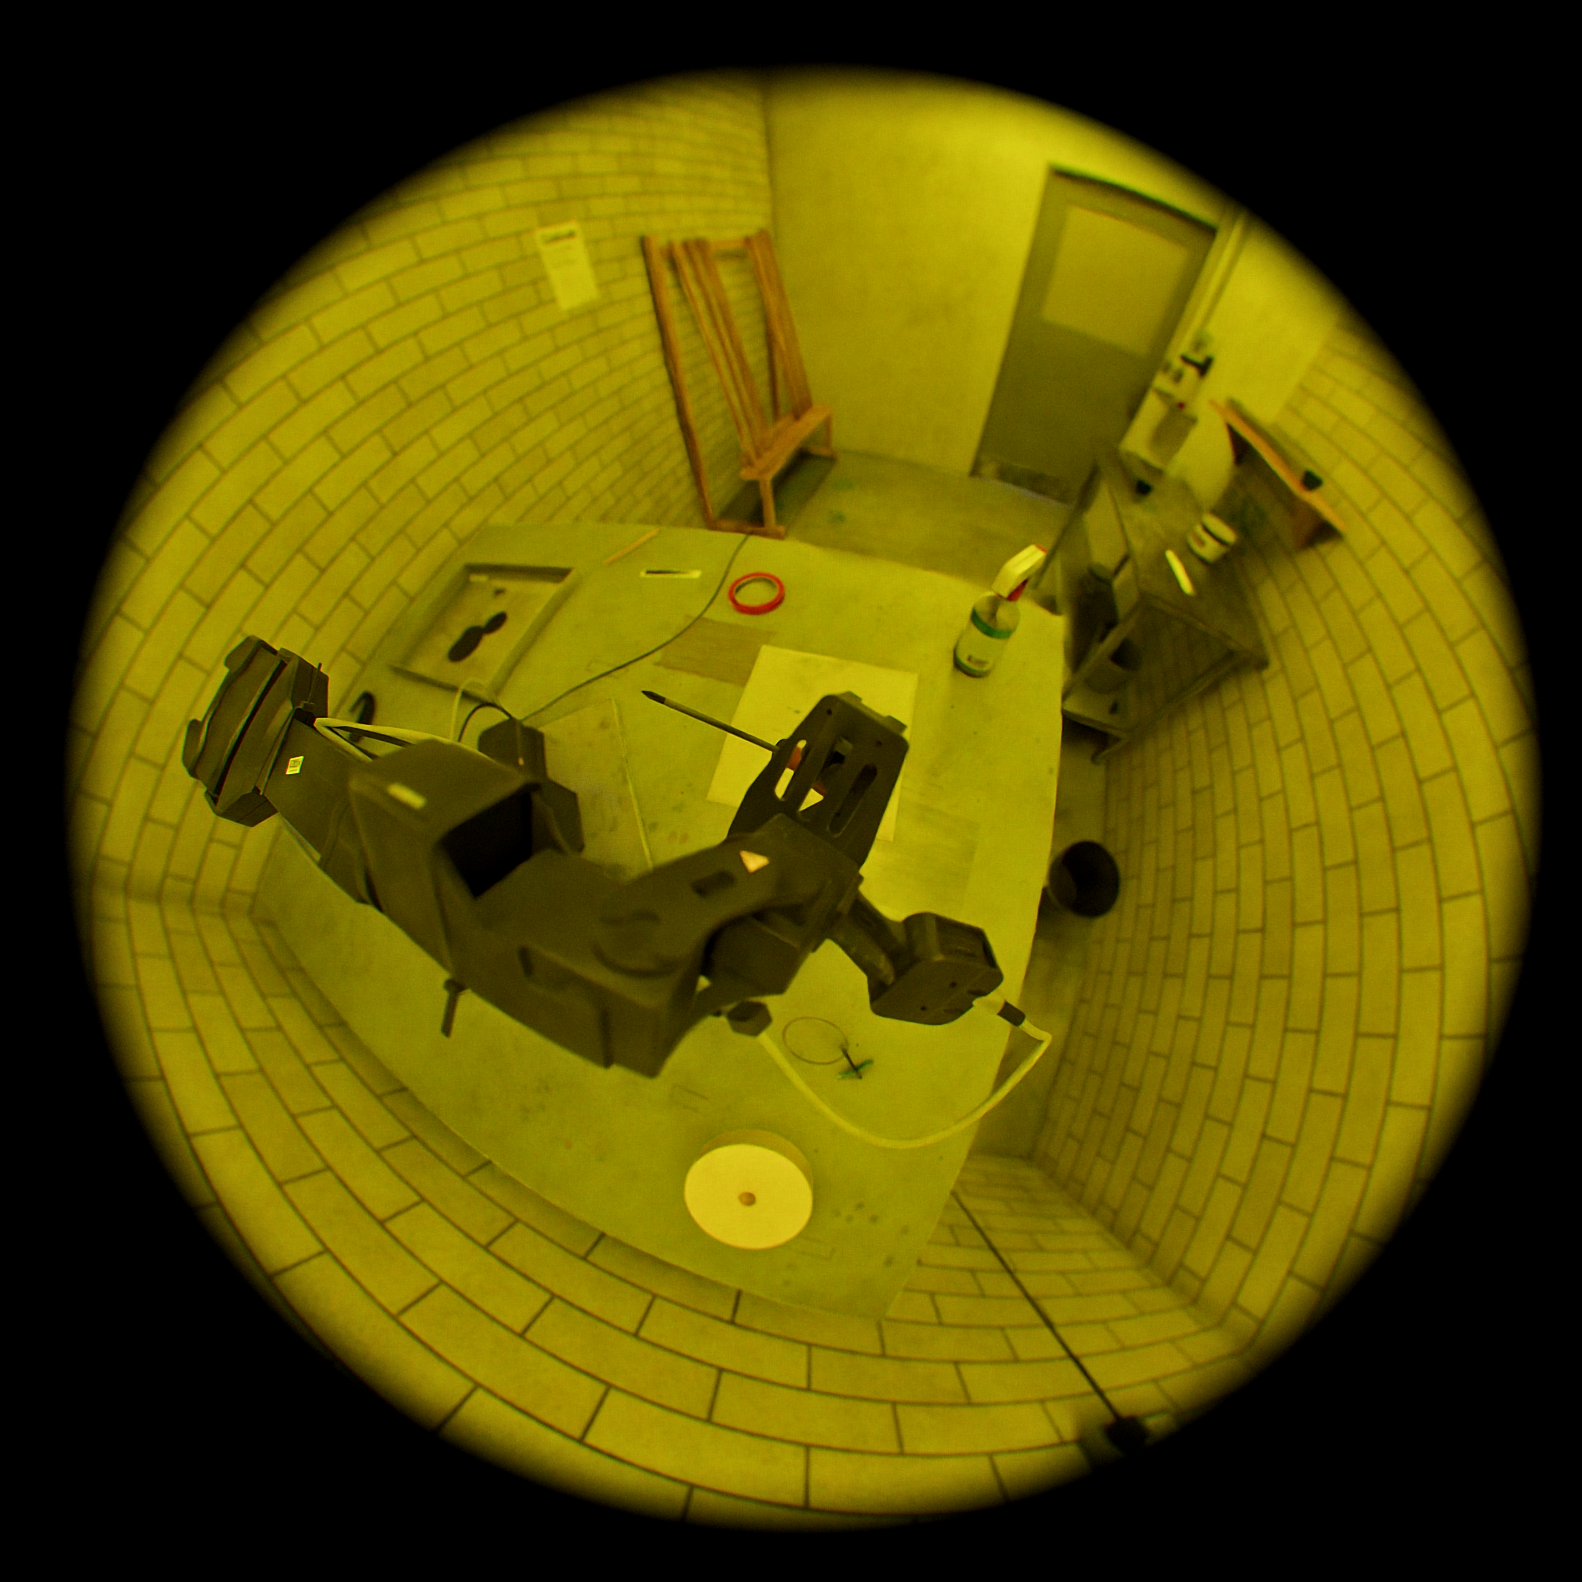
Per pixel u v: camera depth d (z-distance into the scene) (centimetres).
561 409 92.6
